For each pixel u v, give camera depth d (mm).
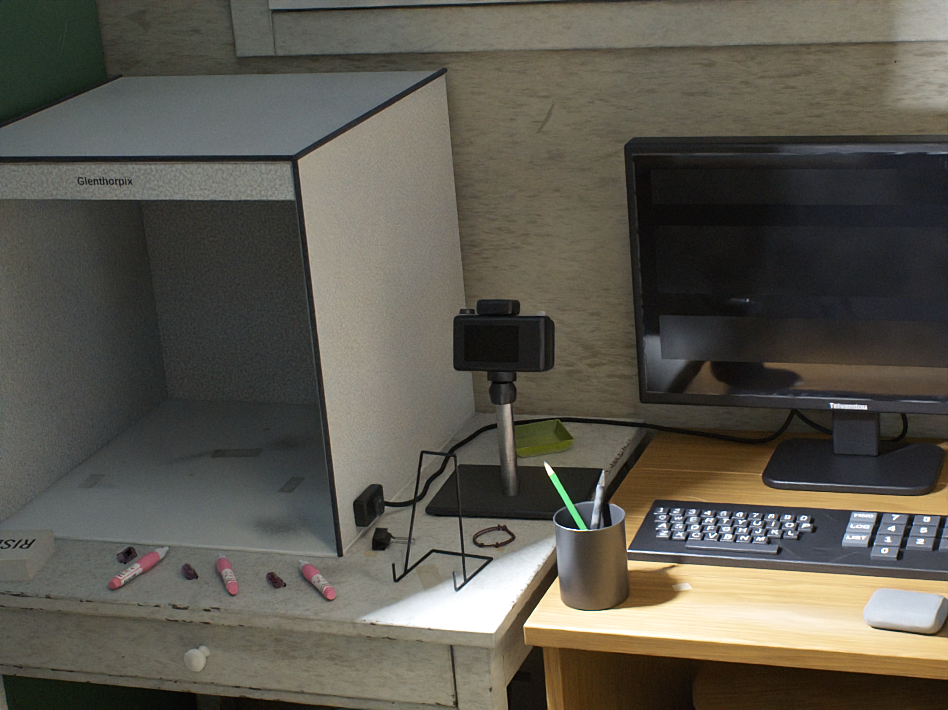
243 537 2520
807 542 2363
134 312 2946
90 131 2536
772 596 2271
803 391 2556
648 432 2836
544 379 2863
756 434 2749
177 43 2881
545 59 2705
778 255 2507
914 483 2509
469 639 2238
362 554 2454
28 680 2772
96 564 2494
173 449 2841
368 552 2458
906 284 2465
